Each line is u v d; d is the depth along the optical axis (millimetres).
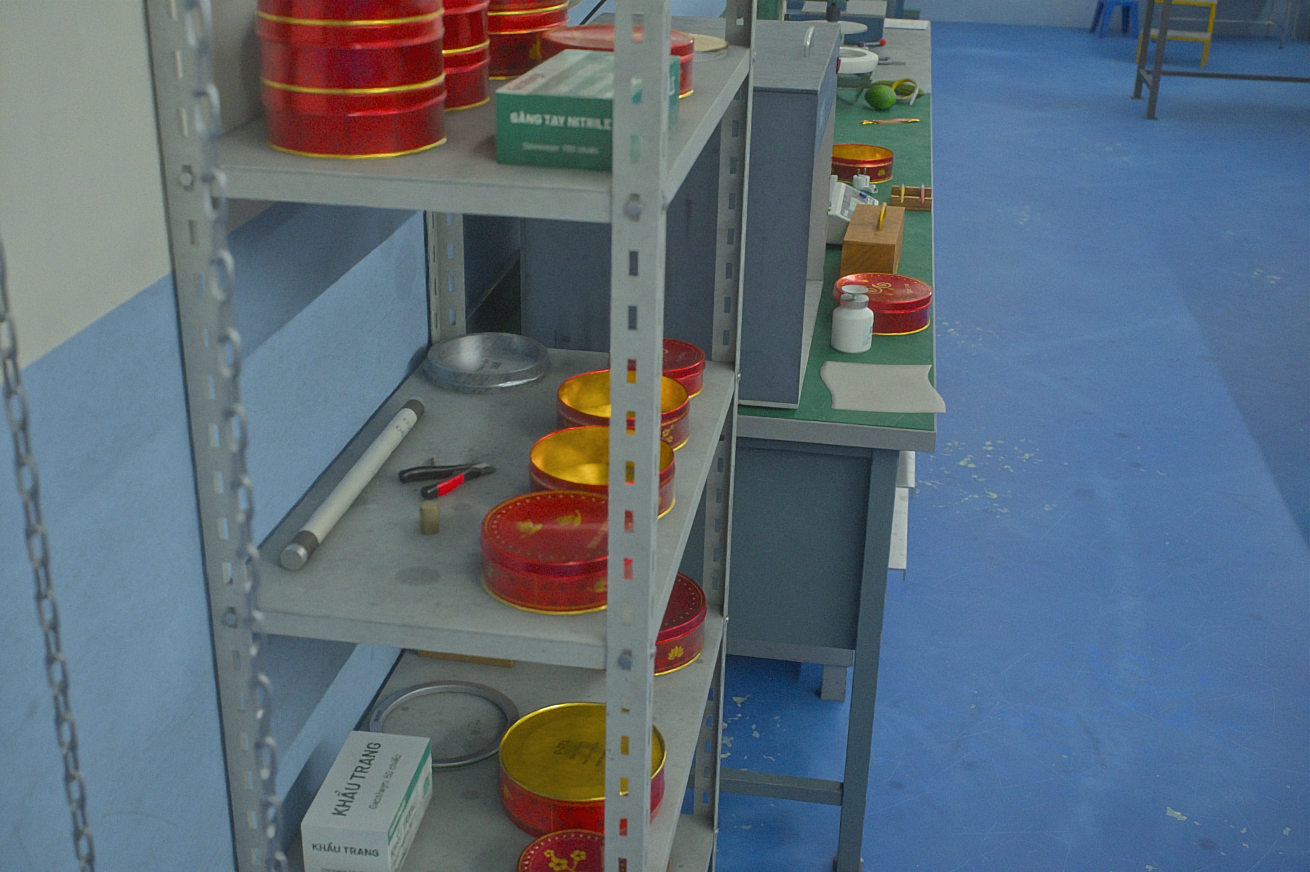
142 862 1453
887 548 2369
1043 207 6758
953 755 2957
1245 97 9238
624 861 1732
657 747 1901
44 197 1187
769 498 2414
